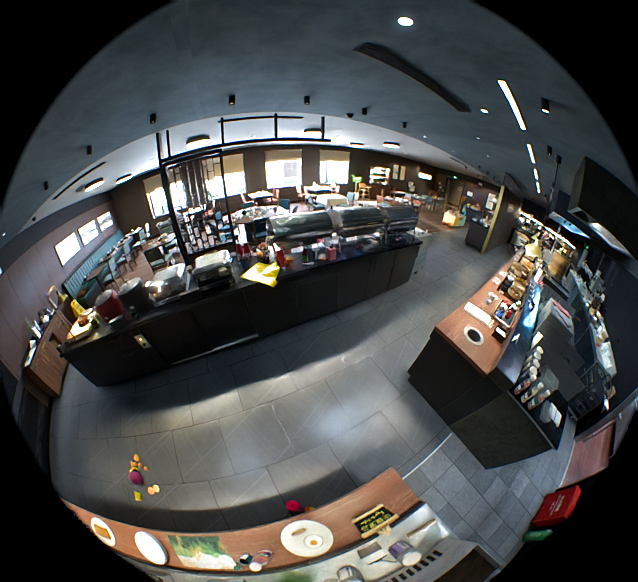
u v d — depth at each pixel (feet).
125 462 2.213
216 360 6.521
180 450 3.534
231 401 5.307
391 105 4.935
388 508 1.468
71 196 3.666
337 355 6.994
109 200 11.501
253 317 6.543
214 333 6.142
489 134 4.131
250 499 2.840
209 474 3.193
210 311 5.585
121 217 14.413
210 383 5.717
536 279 6.540
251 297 5.941
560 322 2.618
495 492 1.874
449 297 9.770
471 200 31.764
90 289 7.675
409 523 1.104
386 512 1.251
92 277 7.222
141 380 5.111
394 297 9.716
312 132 11.470
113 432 2.857
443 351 4.365
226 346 6.665
